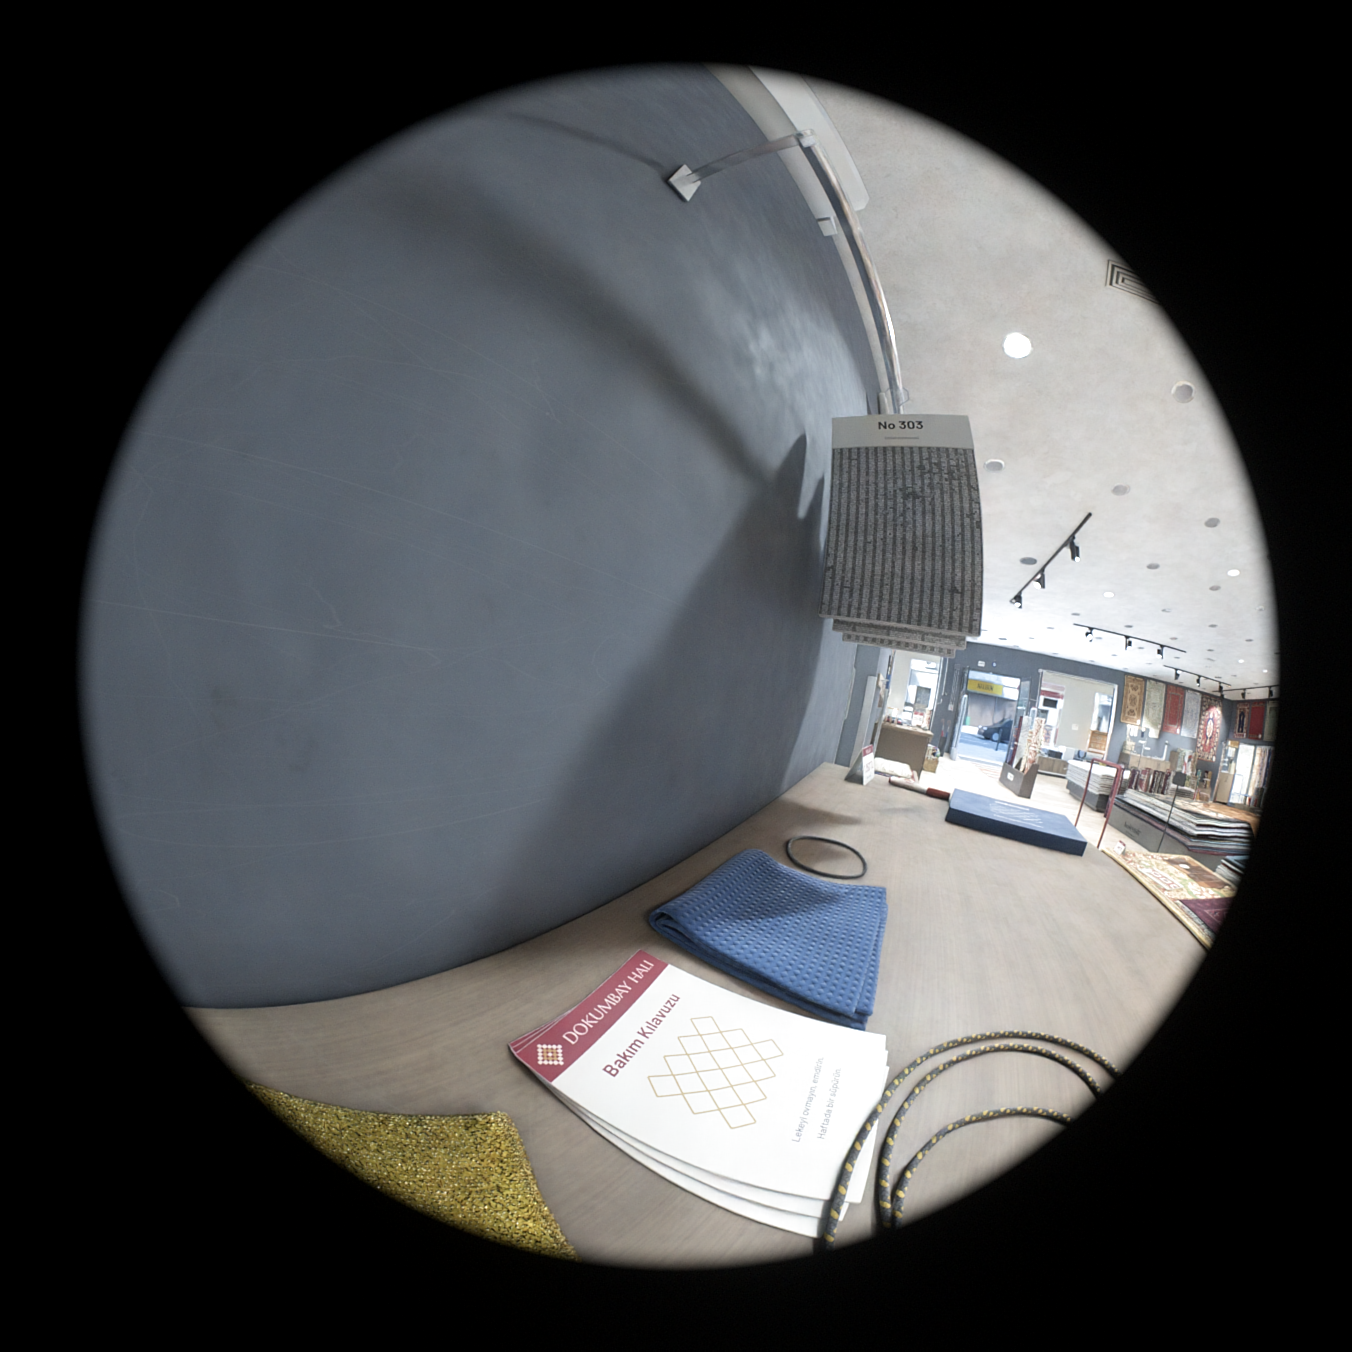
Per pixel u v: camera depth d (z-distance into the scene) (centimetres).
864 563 37.6
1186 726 251.4
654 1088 7.5
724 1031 11.0
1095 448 92.6
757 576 32.1
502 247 7.4
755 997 13.8
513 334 10.0
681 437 20.2
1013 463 157.0
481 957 13.2
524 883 15.6
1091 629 331.2
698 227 15.8
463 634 12.1
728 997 13.3
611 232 10.8
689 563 23.1
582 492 15.3
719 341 21.5
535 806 15.9
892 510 35.6
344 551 7.8
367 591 8.8
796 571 41.2
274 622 6.2
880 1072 7.3
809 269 40.2
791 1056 9.2
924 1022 10.0
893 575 35.4
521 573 13.7
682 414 19.8
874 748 216.7
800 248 36.1
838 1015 11.8
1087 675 504.8
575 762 17.7
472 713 12.8
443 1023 8.1
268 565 5.7
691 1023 11.4
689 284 17.2
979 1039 7.2
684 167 10.9
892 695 840.7
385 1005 7.4
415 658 10.6
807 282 39.0
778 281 29.1
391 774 10.1
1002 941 14.9
